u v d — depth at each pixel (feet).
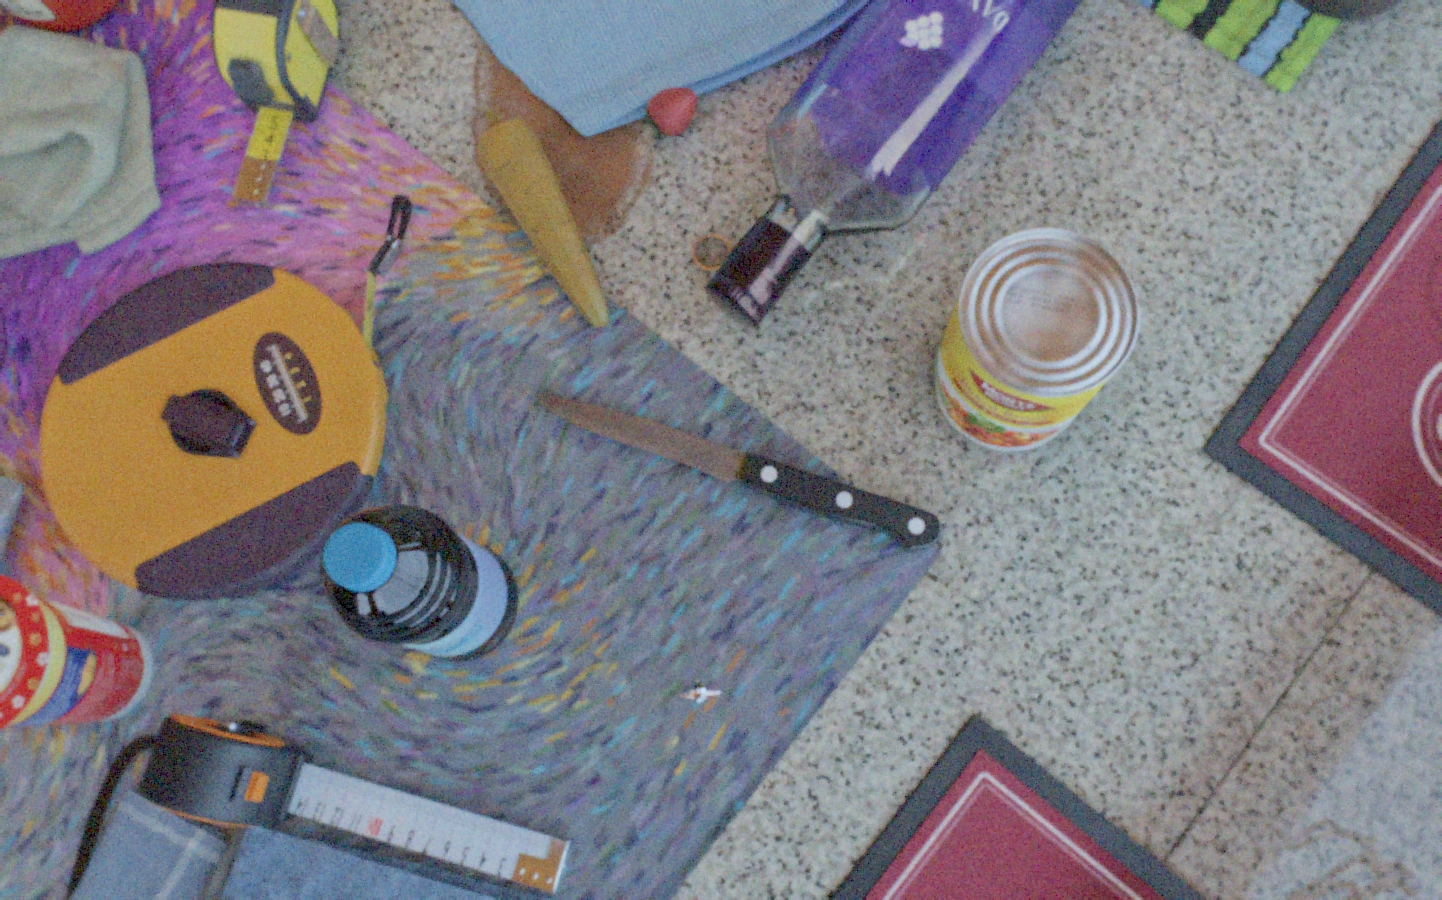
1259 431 2.014
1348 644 1.943
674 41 2.245
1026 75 2.200
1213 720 1.930
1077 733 1.939
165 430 2.082
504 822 1.962
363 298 2.182
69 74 2.238
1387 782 1.893
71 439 2.089
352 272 2.194
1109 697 1.948
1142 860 1.881
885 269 2.134
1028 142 2.170
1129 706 1.943
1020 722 1.949
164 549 2.034
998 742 1.934
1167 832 1.897
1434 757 1.897
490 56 2.279
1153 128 2.161
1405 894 1.856
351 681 2.029
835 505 2.000
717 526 2.048
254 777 1.849
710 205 2.183
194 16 2.335
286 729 2.018
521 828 1.928
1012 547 2.012
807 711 1.970
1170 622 1.968
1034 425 1.884
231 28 2.089
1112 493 2.021
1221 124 2.155
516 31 2.274
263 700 2.031
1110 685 1.952
